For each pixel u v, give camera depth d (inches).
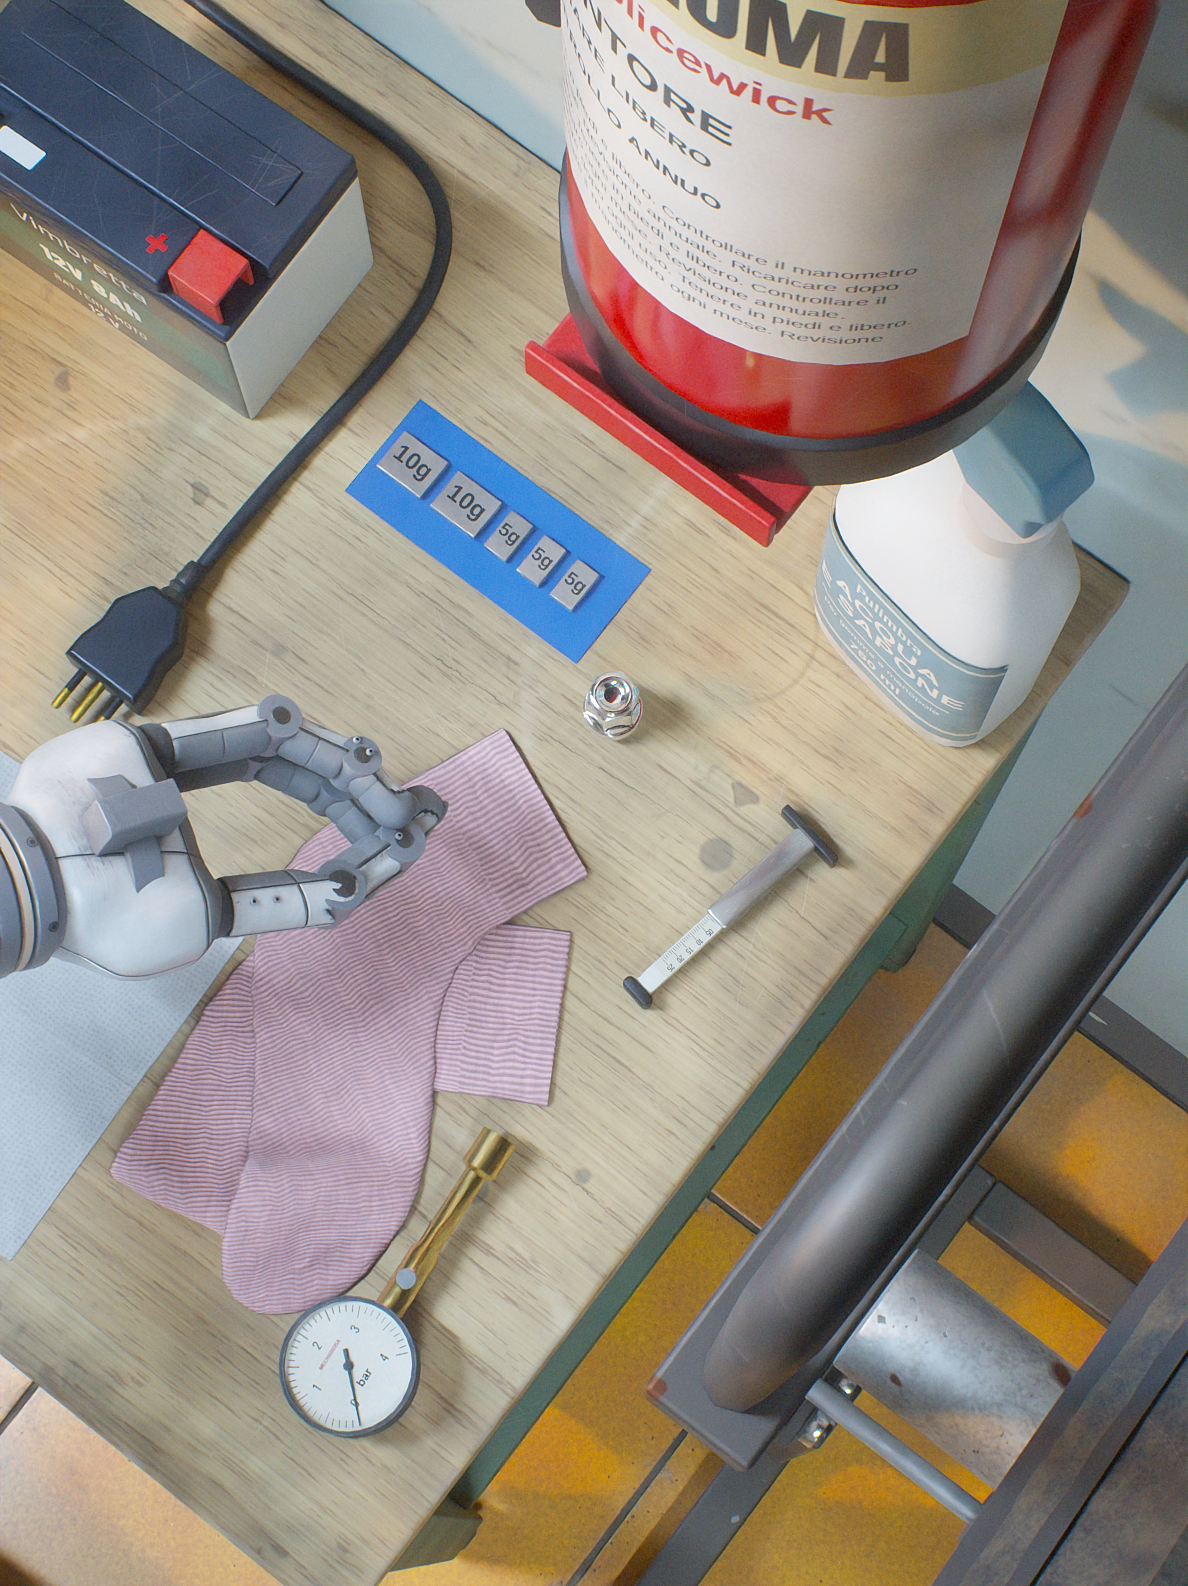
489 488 50.96
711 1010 49.07
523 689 50.25
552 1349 47.96
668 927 49.37
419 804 46.28
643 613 50.52
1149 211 39.62
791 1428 60.38
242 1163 48.19
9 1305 48.10
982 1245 77.57
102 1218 48.39
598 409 36.12
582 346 36.67
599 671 50.31
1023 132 28.01
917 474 44.15
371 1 51.69
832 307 31.25
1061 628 46.30
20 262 51.91
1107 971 28.53
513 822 49.58
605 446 51.16
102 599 50.61
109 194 47.74
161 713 50.18
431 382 51.42
